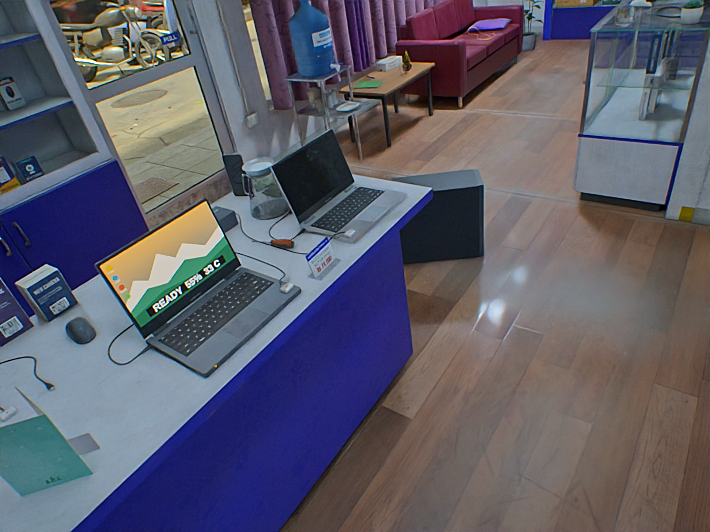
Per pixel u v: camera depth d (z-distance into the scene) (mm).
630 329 2041
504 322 2181
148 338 1178
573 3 5587
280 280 1286
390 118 4521
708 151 2350
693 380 1799
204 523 1224
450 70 4289
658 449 1608
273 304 1213
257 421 1301
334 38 4048
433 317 2275
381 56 4528
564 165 3289
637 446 1627
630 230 2595
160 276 1192
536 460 1638
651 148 2508
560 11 5703
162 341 1161
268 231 1544
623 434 1668
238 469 1283
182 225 1231
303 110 3571
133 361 1143
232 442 1238
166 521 1117
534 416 1775
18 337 1284
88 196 2419
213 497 1229
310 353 1427
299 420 1462
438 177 2478
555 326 2117
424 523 1525
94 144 2426
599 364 1919
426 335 2187
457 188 2355
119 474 898
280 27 3549
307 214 1534
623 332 2033
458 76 4277
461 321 2226
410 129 4226
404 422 1835
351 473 1699
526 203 2968
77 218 2400
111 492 871
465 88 4355
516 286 2365
